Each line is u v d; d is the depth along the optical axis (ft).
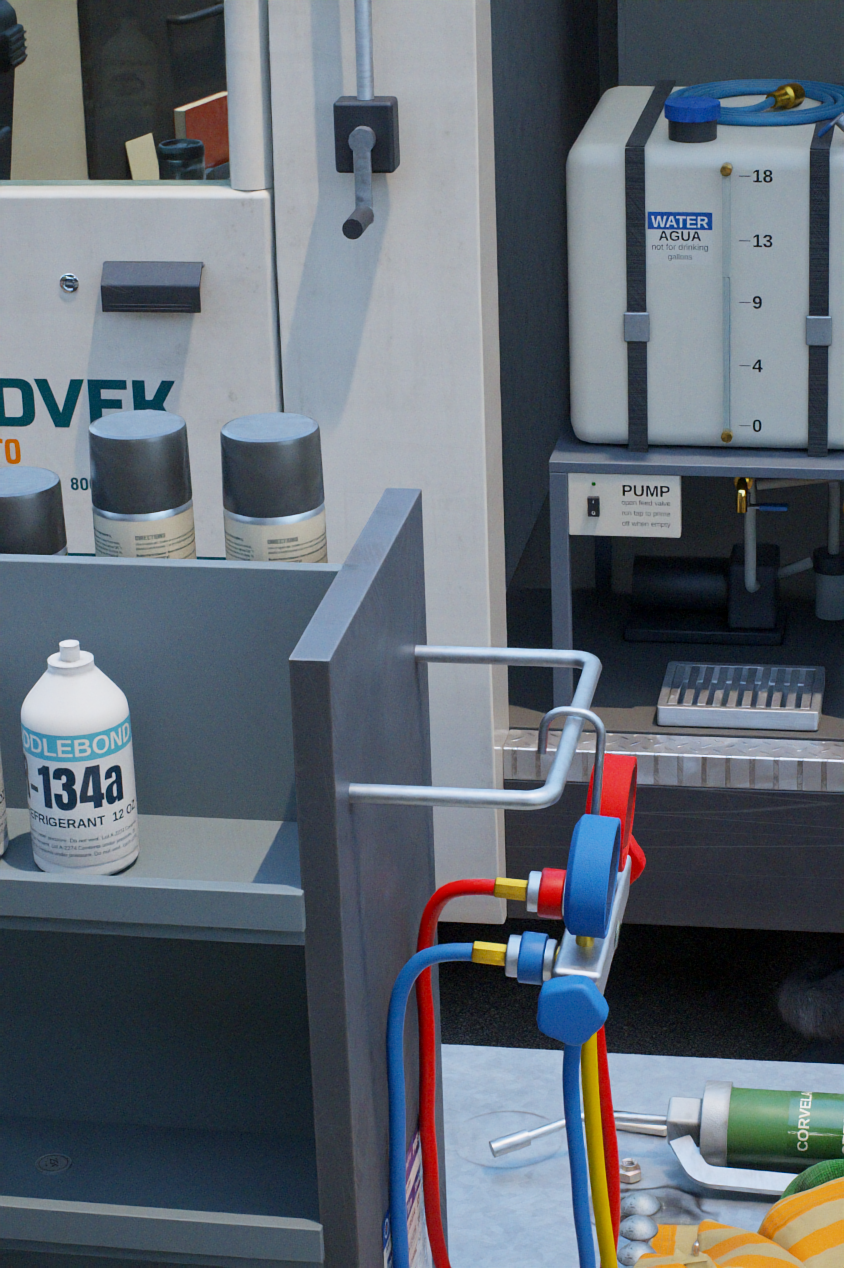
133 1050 6.605
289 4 12.251
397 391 12.704
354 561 6.159
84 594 6.229
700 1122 8.210
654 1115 8.289
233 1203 6.358
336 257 12.540
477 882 6.495
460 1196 8.186
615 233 13.078
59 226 12.711
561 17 16.606
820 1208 7.681
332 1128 6.035
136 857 6.161
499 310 14.725
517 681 14.150
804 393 13.190
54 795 6.030
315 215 12.501
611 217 13.055
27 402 13.021
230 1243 6.154
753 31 16.269
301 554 6.320
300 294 12.623
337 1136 6.039
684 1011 15.353
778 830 13.397
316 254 12.551
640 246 13.066
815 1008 13.844
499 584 13.244
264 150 12.504
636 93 13.995
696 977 15.687
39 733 5.994
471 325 12.546
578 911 6.018
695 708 13.541
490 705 13.165
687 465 13.228
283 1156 6.531
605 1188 6.584
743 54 16.324
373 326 12.619
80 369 12.927
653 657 14.371
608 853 6.006
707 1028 15.179
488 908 13.630
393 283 12.538
